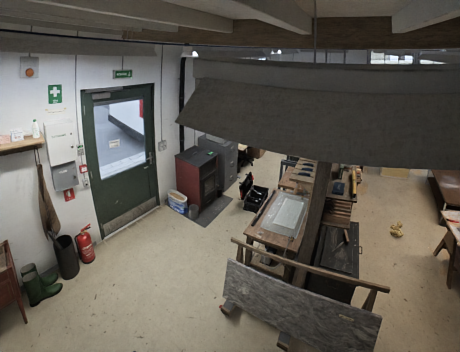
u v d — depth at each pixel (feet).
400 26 2.808
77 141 5.374
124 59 7.601
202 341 2.386
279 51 12.446
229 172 10.605
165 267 4.572
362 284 2.394
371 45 3.547
